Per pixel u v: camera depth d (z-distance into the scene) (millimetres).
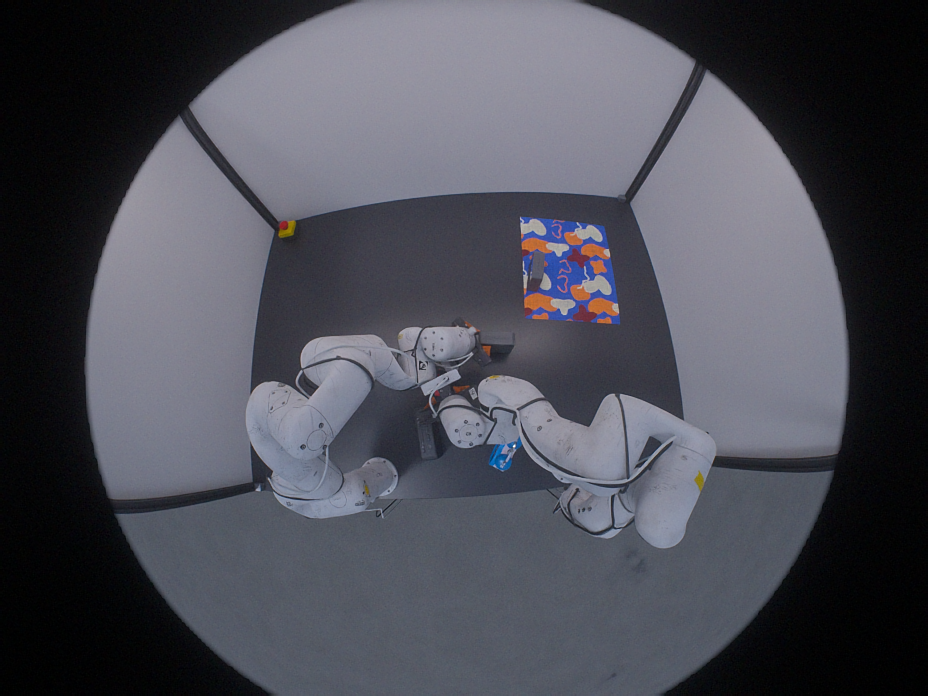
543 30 388
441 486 873
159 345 512
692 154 608
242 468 831
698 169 611
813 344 332
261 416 385
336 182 929
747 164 398
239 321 889
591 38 382
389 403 926
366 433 908
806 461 318
